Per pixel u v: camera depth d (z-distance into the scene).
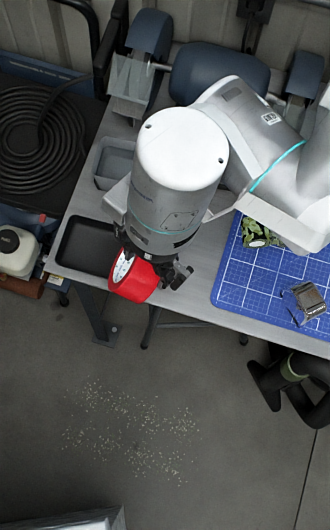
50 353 1.991
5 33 1.543
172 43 1.352
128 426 1.930
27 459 1.893
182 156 0.614
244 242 1.175
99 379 1.971
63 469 1.887
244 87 0.683
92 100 1.566
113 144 1.213
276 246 1.214
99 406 1.944
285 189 0.649
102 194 1.241
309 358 1.358
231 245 1.212
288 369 1.442
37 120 1.538
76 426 1.926
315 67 1.076
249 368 1.904
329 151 0.621
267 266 1.201
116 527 1.377
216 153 0.622
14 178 1.486
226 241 1.218
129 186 0.704
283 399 1.967
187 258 1.205
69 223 1.197
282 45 1.273
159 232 0.715
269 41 1.274
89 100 1.566
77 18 1.398
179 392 1.965
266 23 1.159
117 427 1.928
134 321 2.030
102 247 1.205
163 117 0.630
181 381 1.976
